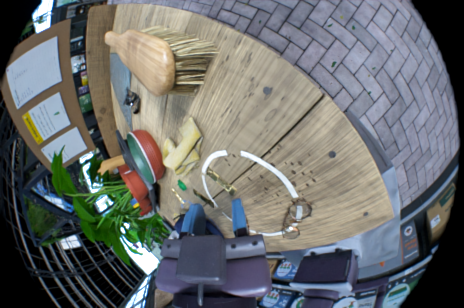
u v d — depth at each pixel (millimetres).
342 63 487
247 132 149
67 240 2803
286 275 1066
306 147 115
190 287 62
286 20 546
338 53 471
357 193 92
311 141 109
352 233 105
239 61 117
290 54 653
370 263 188
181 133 227
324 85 618
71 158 485
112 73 395
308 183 127
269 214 185
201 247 78
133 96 264
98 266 3700
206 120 179
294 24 533
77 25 135
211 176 225
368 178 80
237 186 200
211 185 243
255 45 100
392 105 348
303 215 147
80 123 452
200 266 64
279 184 152
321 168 112
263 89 117
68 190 236
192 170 261
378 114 443
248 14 644
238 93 134
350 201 100
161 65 93
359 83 466
